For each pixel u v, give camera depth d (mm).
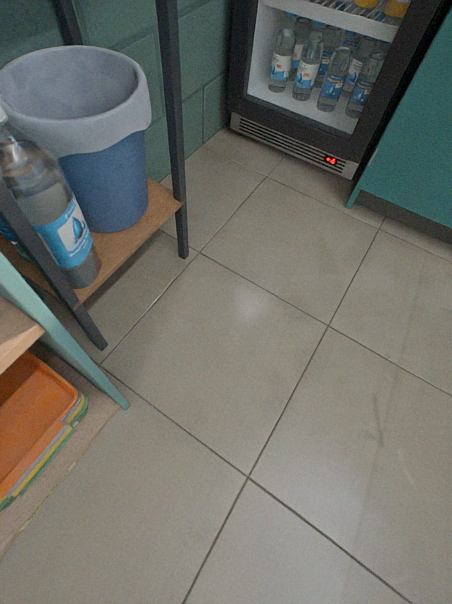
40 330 327
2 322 318
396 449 672
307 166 1131
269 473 640
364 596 554
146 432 669
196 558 568
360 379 746
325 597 550
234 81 1002
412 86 703
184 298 837
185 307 823
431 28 760
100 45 643
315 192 1064
